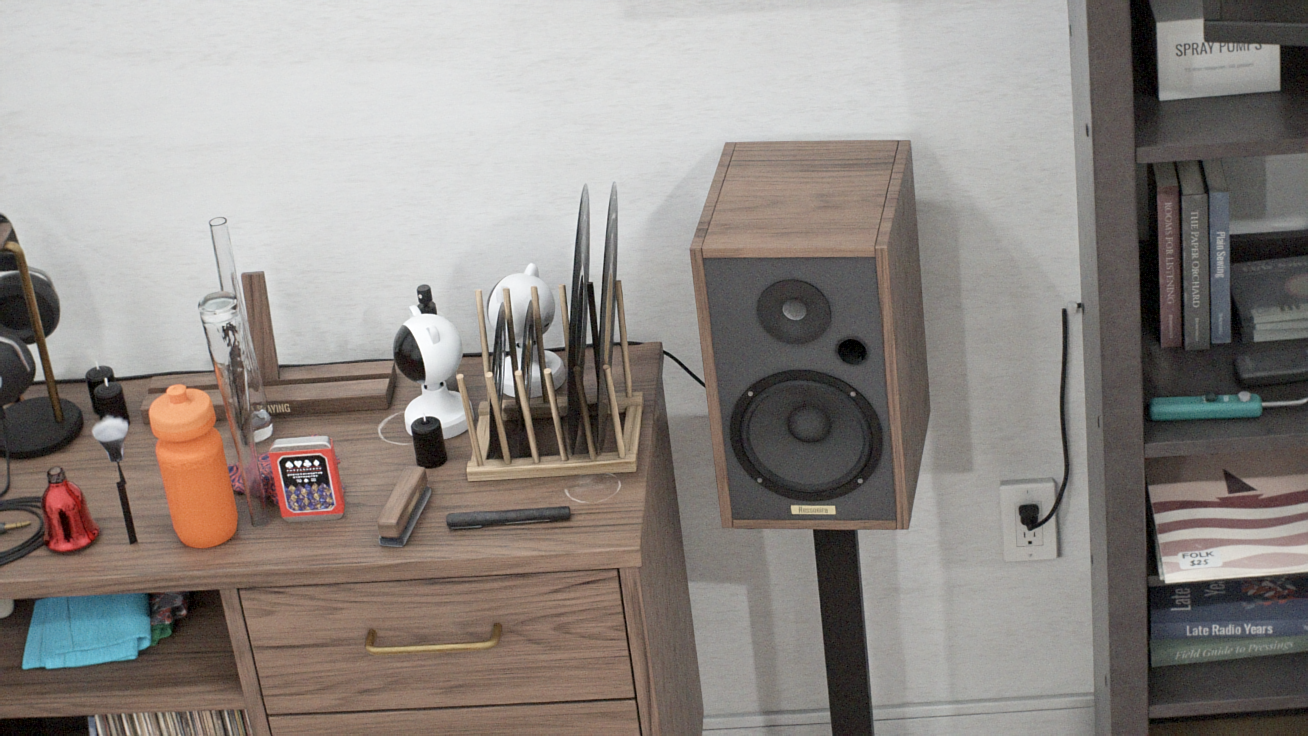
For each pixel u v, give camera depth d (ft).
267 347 11.396
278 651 10.671
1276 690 10.870
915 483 11.111
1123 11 9.428
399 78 11.203
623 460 10.719
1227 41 9.117
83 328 11.863
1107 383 10.154
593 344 11.030
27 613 11.420
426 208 11.488
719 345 10.654
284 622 10.601
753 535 12.193
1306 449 11.070
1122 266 9.912
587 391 11.257
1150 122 9.847
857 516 10.936
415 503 10.604
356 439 11.143
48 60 11.242
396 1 11.036
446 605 10.517
